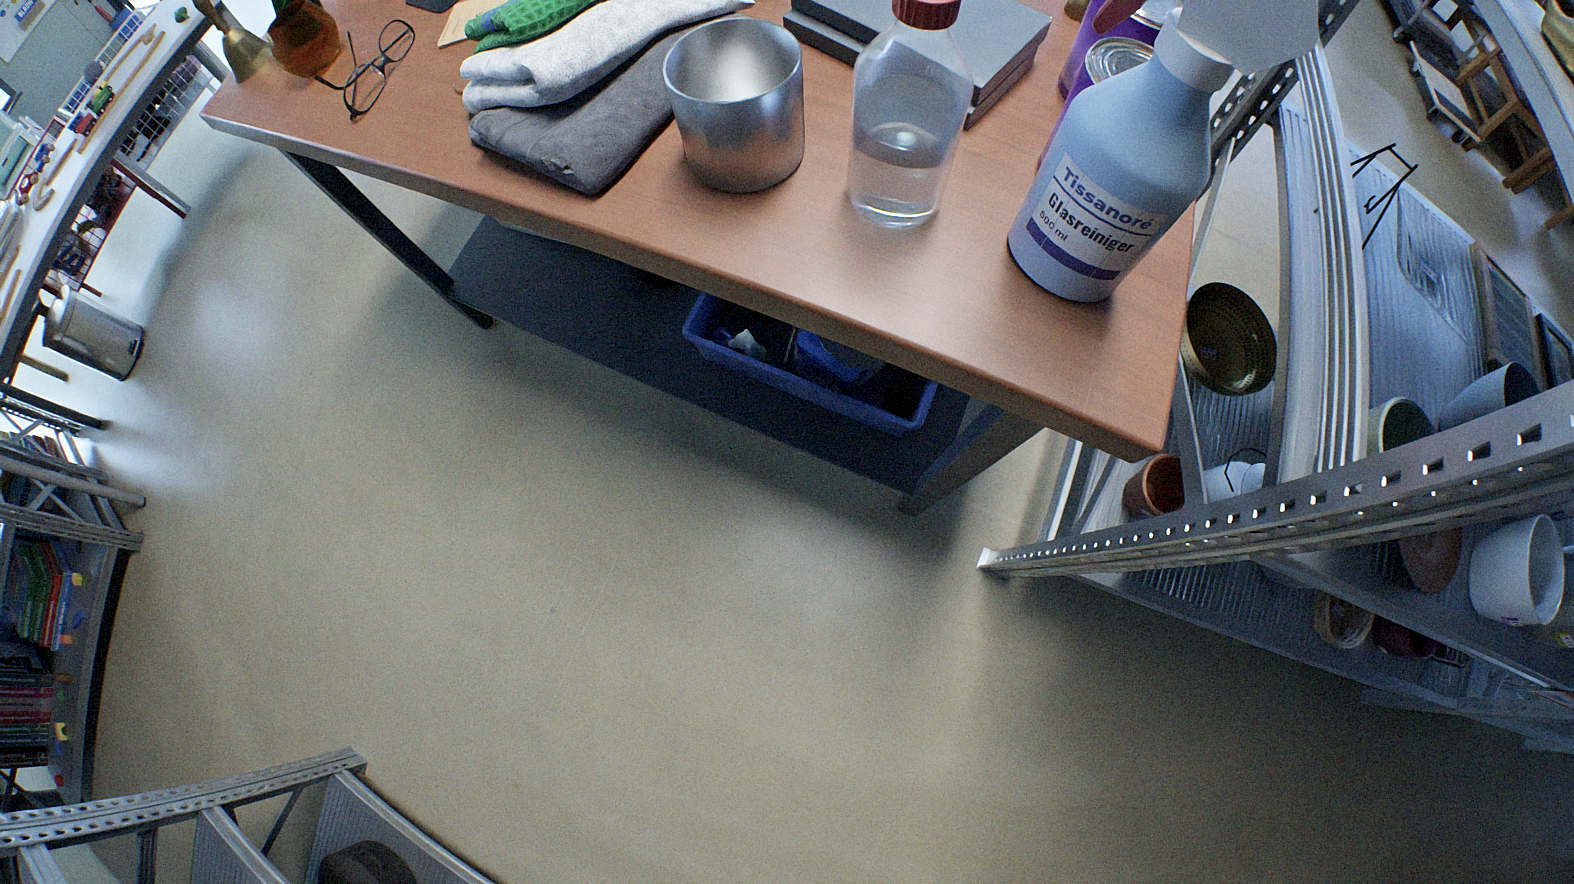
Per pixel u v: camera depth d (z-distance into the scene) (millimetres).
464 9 465
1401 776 859
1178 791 940
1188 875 870
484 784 985
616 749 1017
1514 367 322
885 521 1147
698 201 377
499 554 1139
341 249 1403
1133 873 888
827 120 397
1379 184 498
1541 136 1130
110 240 1576
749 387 1025
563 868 931
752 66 358
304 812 927
